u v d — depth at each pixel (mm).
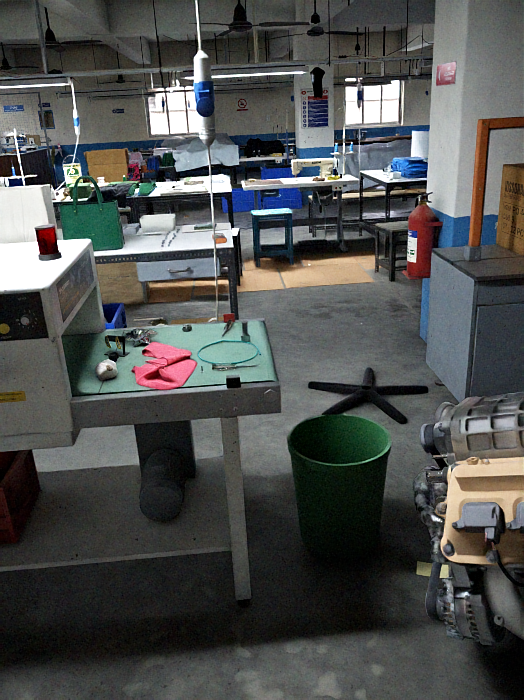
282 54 13862
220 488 2229
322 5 7483
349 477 1992
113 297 5184
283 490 2577
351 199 7348
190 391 1698
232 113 14985
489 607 1580
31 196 3061
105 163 9542
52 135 14856
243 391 1706
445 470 1781
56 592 2087
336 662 1770
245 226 8411
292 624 1908
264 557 2199
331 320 4574
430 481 1812
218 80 14691
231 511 1844
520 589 1527
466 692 1660
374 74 10105
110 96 12417
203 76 1673
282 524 2367
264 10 8942
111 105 14712
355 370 3697
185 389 1711
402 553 2182
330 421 2294
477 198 2855
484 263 2910
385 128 15389
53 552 1946
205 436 3037
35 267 1733
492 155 3301
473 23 3057
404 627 1875
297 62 6103
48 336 1592
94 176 9596
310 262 6280
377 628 1877
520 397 1766
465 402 1880
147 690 1715
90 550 1946
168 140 12848
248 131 15166
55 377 1635
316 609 1960
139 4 8730
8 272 1692
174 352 1958
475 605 1579
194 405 1710
